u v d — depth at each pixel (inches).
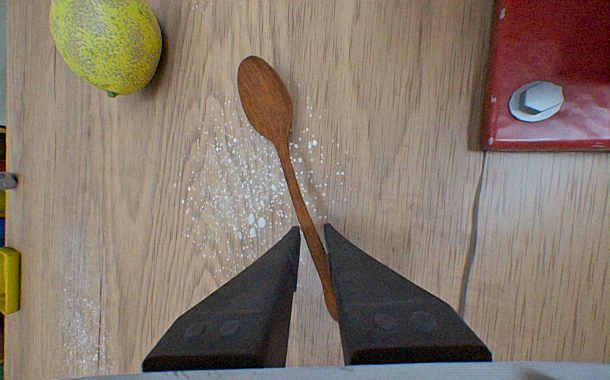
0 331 45.84
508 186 4.27
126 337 9.87
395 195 5.12
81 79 11.35
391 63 5.13
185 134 8.10
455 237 4.64
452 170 4.65
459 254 4.62
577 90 3.49
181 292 8.29
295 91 6.19
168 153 8.52
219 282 7.47
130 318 9.72
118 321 10.13
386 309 2.04
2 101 37.19
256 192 6.79
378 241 5.29
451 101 4.65
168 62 8.46
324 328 5.90
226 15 7.21
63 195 12.36
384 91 5.20
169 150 8.49
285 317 2.84
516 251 4.23
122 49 6.80
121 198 9.92
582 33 3.46
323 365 5.92
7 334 16.57
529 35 3.72
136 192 9.43
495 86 3.94
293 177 5.42
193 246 7.99
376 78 5.27
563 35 3.55
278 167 6.45
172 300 8.51
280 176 6.42
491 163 4.38
